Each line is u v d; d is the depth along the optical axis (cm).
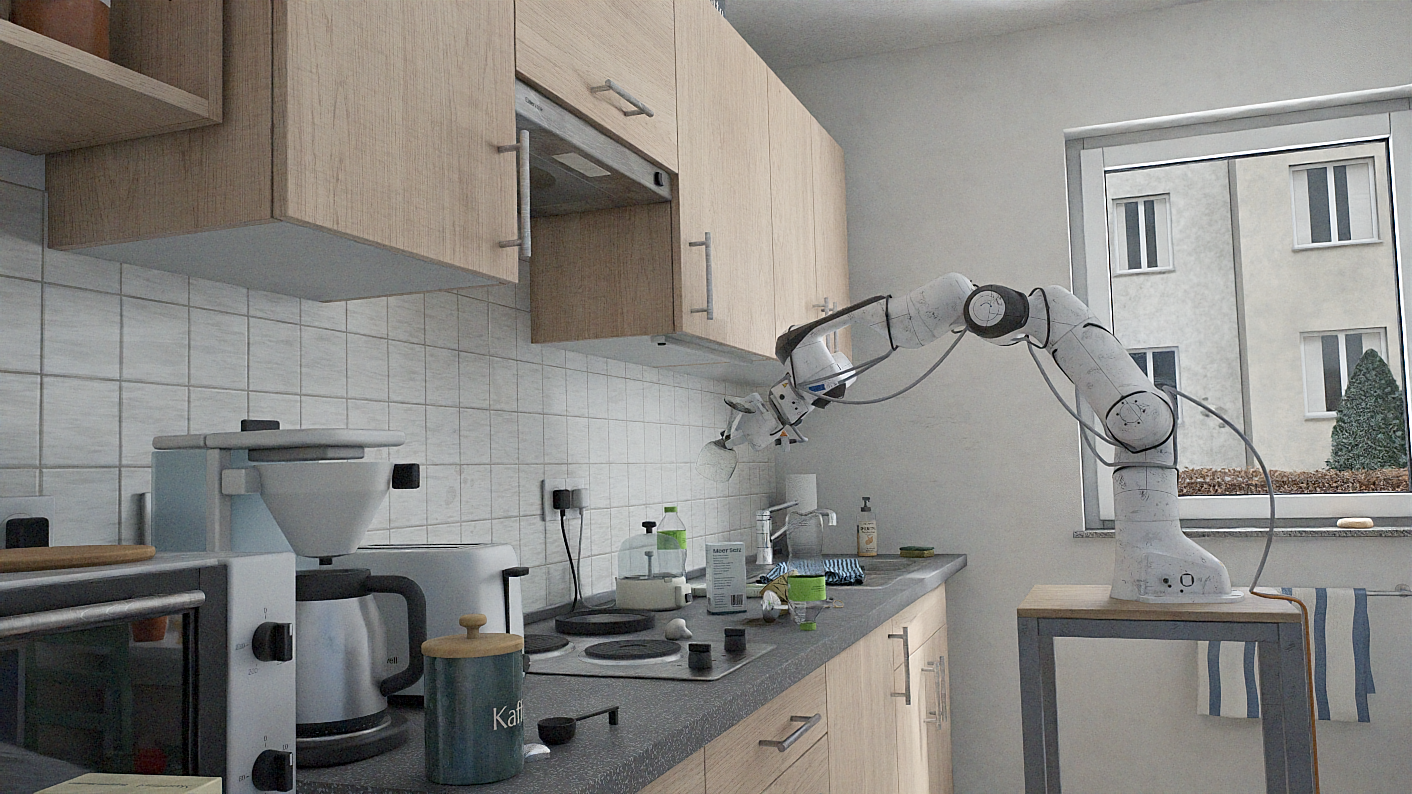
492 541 200.8
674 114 207.9
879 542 352.9
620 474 253.5
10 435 114.6
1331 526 318.2
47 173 120.3
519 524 210.1
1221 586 192.8
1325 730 306.0
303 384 156.3
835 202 327.3
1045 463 336.2
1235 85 323.1
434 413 185.8
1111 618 185.8
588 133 175.7
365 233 119.7
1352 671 296.1
